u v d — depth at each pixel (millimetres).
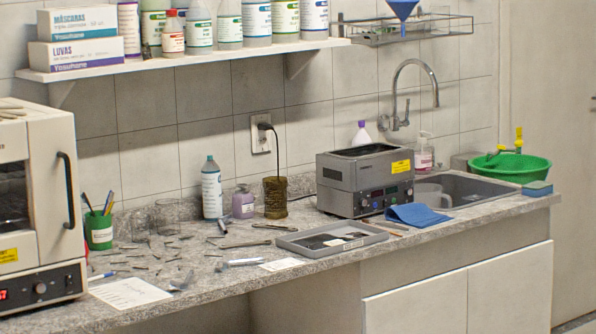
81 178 2891
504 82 3918
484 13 3791
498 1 3843
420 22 3527
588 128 4420
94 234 2831
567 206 4415
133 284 2555
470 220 3037
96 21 2673
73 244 2398
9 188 2629
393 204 3131
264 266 2666
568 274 4502
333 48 3376
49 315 2355
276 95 3265
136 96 2957
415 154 3651
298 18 3094
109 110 2911
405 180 3150
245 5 2987
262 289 3260
